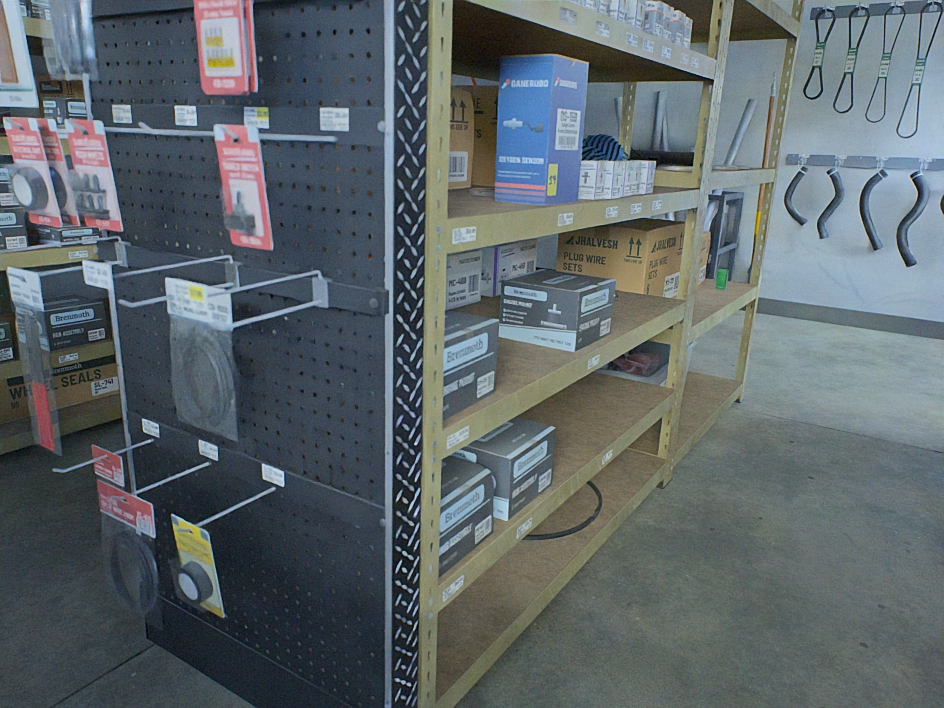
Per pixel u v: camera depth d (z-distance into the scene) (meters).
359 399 0.947
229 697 1.275
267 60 0.900
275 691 1.208
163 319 1.152
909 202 3.897
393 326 0.881
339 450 0.991
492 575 1.520
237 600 1.213
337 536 1.034
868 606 1.601
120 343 1.230
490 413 1.140
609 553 1.766
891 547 1.845
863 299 4.120
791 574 1.709
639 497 1.930
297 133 0.894
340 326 0.936
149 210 1.102
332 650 1.101
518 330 1.505
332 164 0.880
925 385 3.160
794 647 1.458
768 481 2.184
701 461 2.306
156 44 1.006
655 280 2.203
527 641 1.444
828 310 4.228
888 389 3.087
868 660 1.431
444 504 1.101
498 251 1.910
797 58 4.030
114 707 1.246
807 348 3.686
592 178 1.365
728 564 1.739
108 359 2.432
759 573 1.707
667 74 1.873
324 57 0.850
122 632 1.430
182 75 0.992
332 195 0.892
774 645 1.462
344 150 0.865
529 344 1.486
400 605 1.013
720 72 1.812
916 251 3.930
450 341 1.040
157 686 1.295
